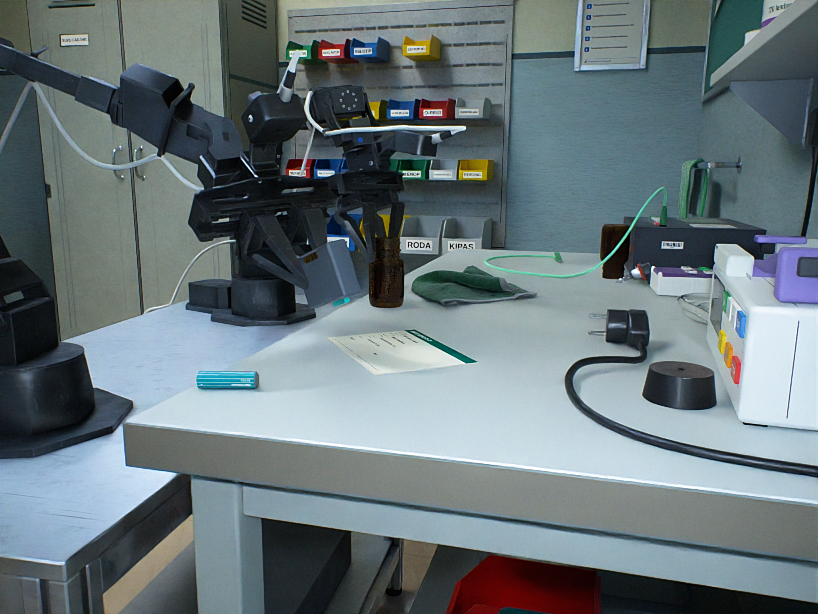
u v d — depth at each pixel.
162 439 0.488
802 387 0.476
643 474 0.412
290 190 2.947
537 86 2.602
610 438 0.468
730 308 0.549
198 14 2.430
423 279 1.037
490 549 0.481
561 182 2.645
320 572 1.353
